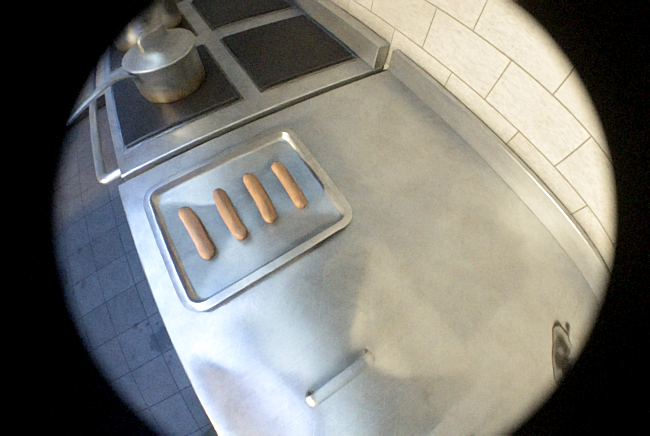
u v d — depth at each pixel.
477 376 0.307
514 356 0.380
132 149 0.504
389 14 0.570
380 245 0.376
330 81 0.636
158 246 0.394
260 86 0.599
